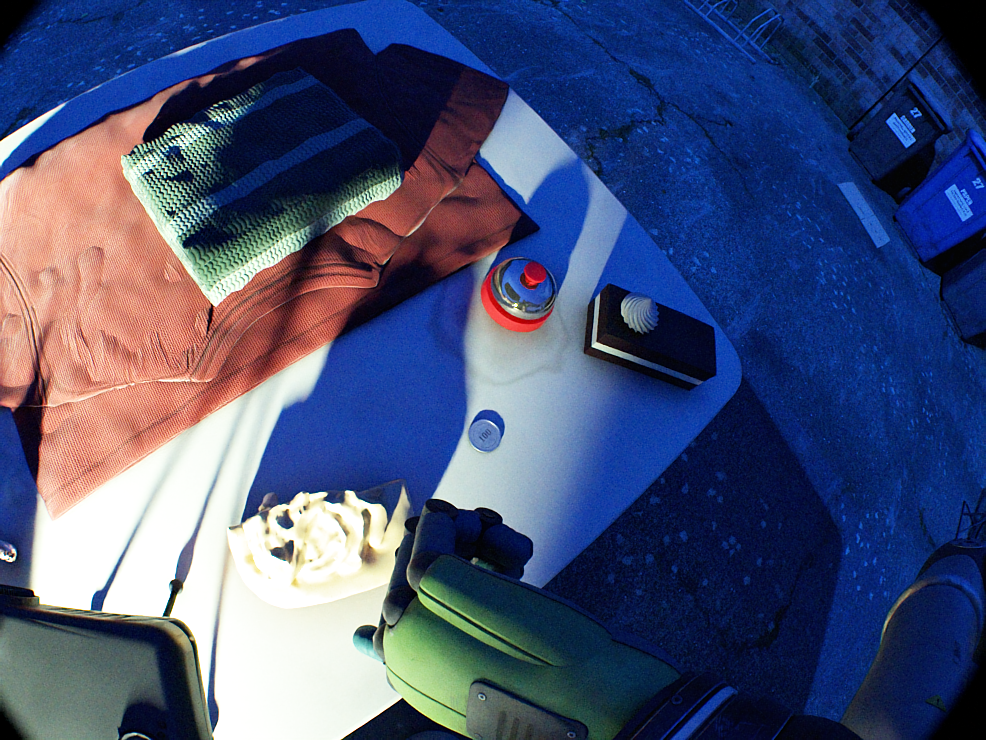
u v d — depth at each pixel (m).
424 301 0.424
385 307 0.411
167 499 0.309
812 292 1.844
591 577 1.140
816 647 1.246
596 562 1.158
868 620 1.350
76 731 0.125
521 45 1.863
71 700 0.131
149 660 0.153
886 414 1.765
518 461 0.397
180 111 0.391
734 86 2.417
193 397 0.334
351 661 0.308
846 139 2.898
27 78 1.142
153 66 0.437
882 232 2.436
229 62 0.435
